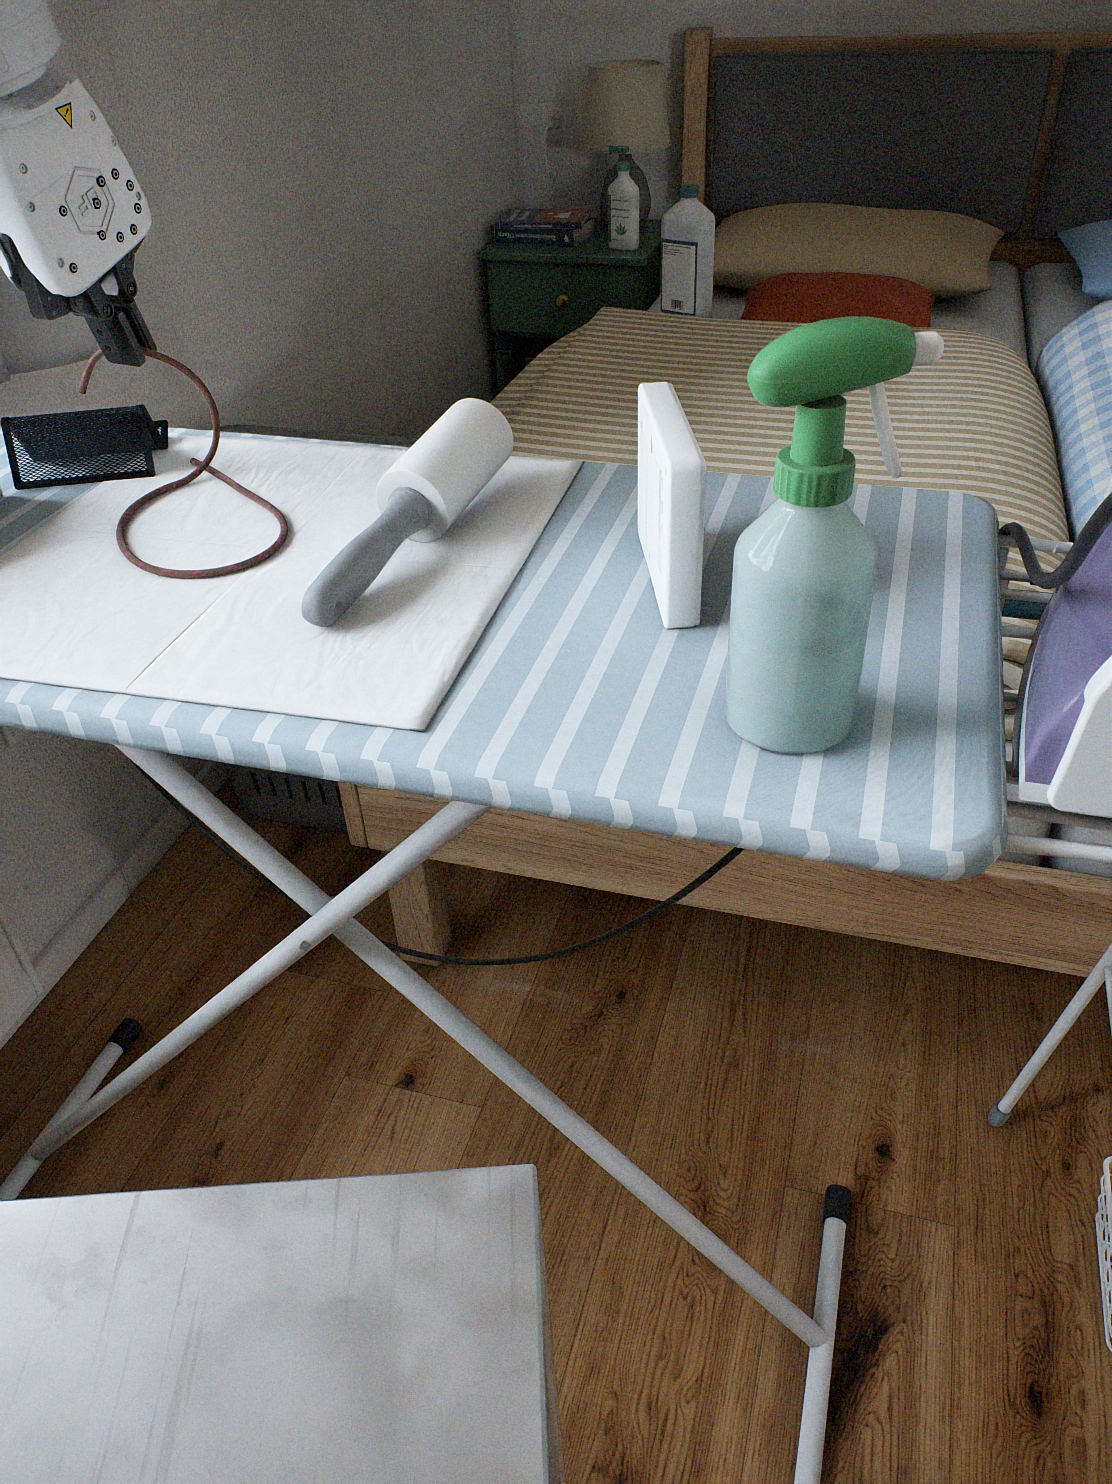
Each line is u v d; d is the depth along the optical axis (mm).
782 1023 1495
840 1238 1228
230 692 591
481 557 702
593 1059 1460
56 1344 387
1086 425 1510
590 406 1615
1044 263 2585
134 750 892
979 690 570
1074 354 1705
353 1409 366
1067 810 496
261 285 1870
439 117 2436
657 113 2603
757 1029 1488
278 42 1817
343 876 1756
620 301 2694
